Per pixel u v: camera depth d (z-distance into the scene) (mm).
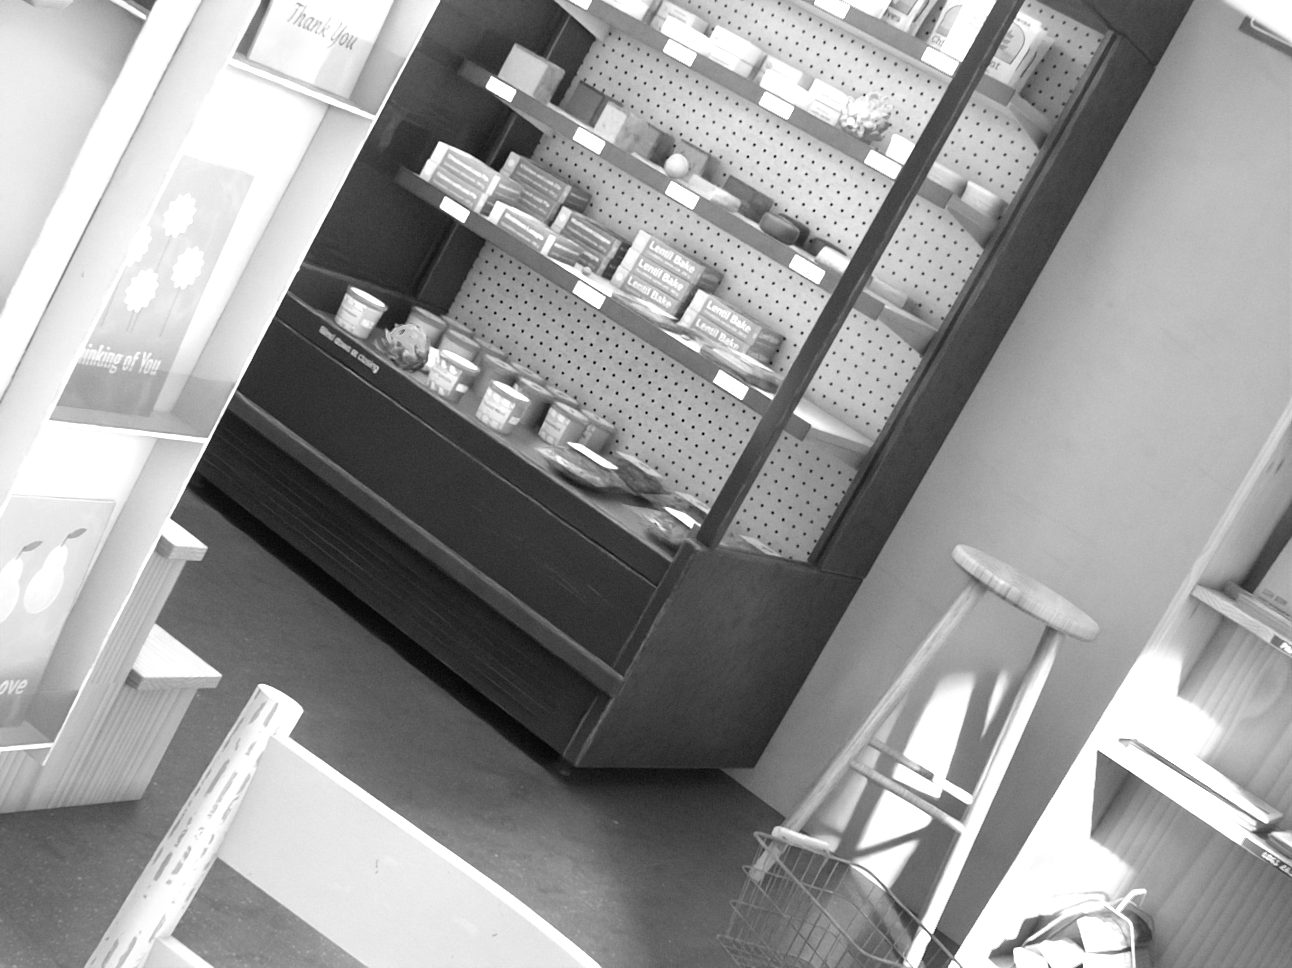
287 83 1364
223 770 1112
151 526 1522
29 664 1515
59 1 85
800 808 4297
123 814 3065
